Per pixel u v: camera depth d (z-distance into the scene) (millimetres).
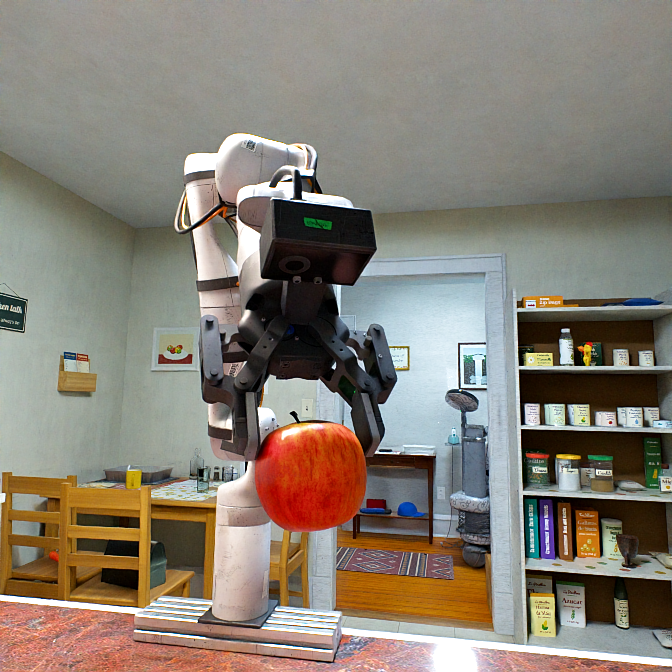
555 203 3045
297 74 1897
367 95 2019
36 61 1849
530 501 2625
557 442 2832
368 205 3136
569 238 3000
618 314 2665
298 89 1988
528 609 2651
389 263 3187
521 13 1585
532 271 3018
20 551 2611
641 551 2677
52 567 2378
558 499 2687
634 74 1865
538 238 3037
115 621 892
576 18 1601
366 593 3336
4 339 2530
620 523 2623
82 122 2251
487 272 3050
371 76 1902
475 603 3198
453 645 824
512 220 3083
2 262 2524
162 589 2124
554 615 2508
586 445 2800
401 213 3233
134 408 3433
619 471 2749
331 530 3036
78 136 2372
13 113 2189
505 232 3082
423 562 3995
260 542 824
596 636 2495
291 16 1613
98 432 3213
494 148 2417
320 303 359
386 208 3179
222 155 498
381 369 360
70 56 1819
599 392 2823
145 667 740
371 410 332
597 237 2969
